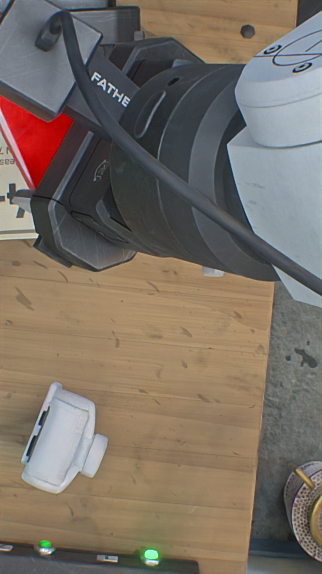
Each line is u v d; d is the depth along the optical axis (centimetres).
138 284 95.2
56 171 57.3
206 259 48.1
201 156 45.3
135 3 96.1
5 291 95.1
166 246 50.4
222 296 95.1
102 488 94.5
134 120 49.7
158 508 94.5
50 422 77.2
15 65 48.7
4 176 95.3
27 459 83.6
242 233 38.9
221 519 94.4
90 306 95.1
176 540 94.4
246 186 43.5
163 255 55.2
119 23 77.1
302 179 40.2
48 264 95.2
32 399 94.8
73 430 77.1
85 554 92.0
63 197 56.0
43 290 95.1
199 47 95.9
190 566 91.2
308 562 171.5
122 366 94.9
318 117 38.6
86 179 54.9
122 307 95.1
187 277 95.2
